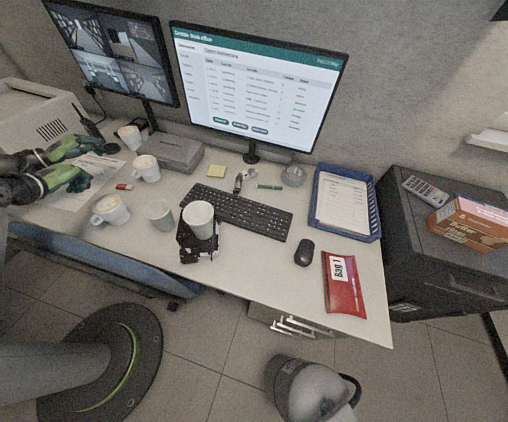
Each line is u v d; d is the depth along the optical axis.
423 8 0.493
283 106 0.652
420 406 0.985
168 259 0.607
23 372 0.527
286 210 0.772
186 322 1.116
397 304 0.884
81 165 0.820
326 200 0.788
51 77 1.028
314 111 0.635
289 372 0.646
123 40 0.639
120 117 1.071
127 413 0.849
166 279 0.504
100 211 0.594
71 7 0.608
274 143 0.776
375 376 1.043
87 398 0.804
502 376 1.095
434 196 0.704
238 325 1.130
